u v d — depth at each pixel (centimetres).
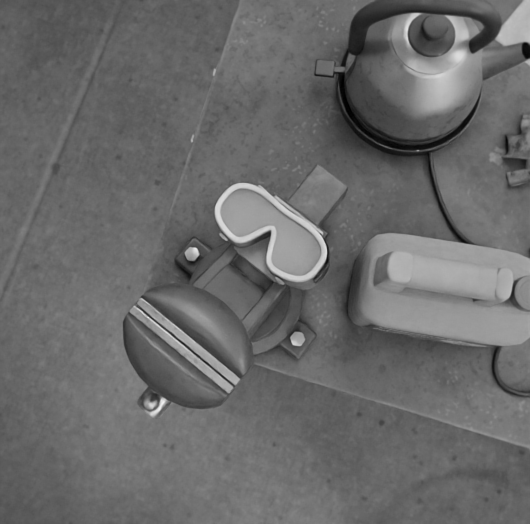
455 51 79.9
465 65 81.6
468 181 94.6
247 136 96.0
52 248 183.4
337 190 83.8
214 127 96.2
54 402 177.2
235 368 71.4
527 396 89.5
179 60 191.1
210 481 173.7
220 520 172.2
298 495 172.9
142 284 181.6
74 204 185.2
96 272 182.3
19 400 177.4
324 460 174.1
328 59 97.5
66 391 177.6
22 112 189.4
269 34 98.2
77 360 178.8
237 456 174.6
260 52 97.8
